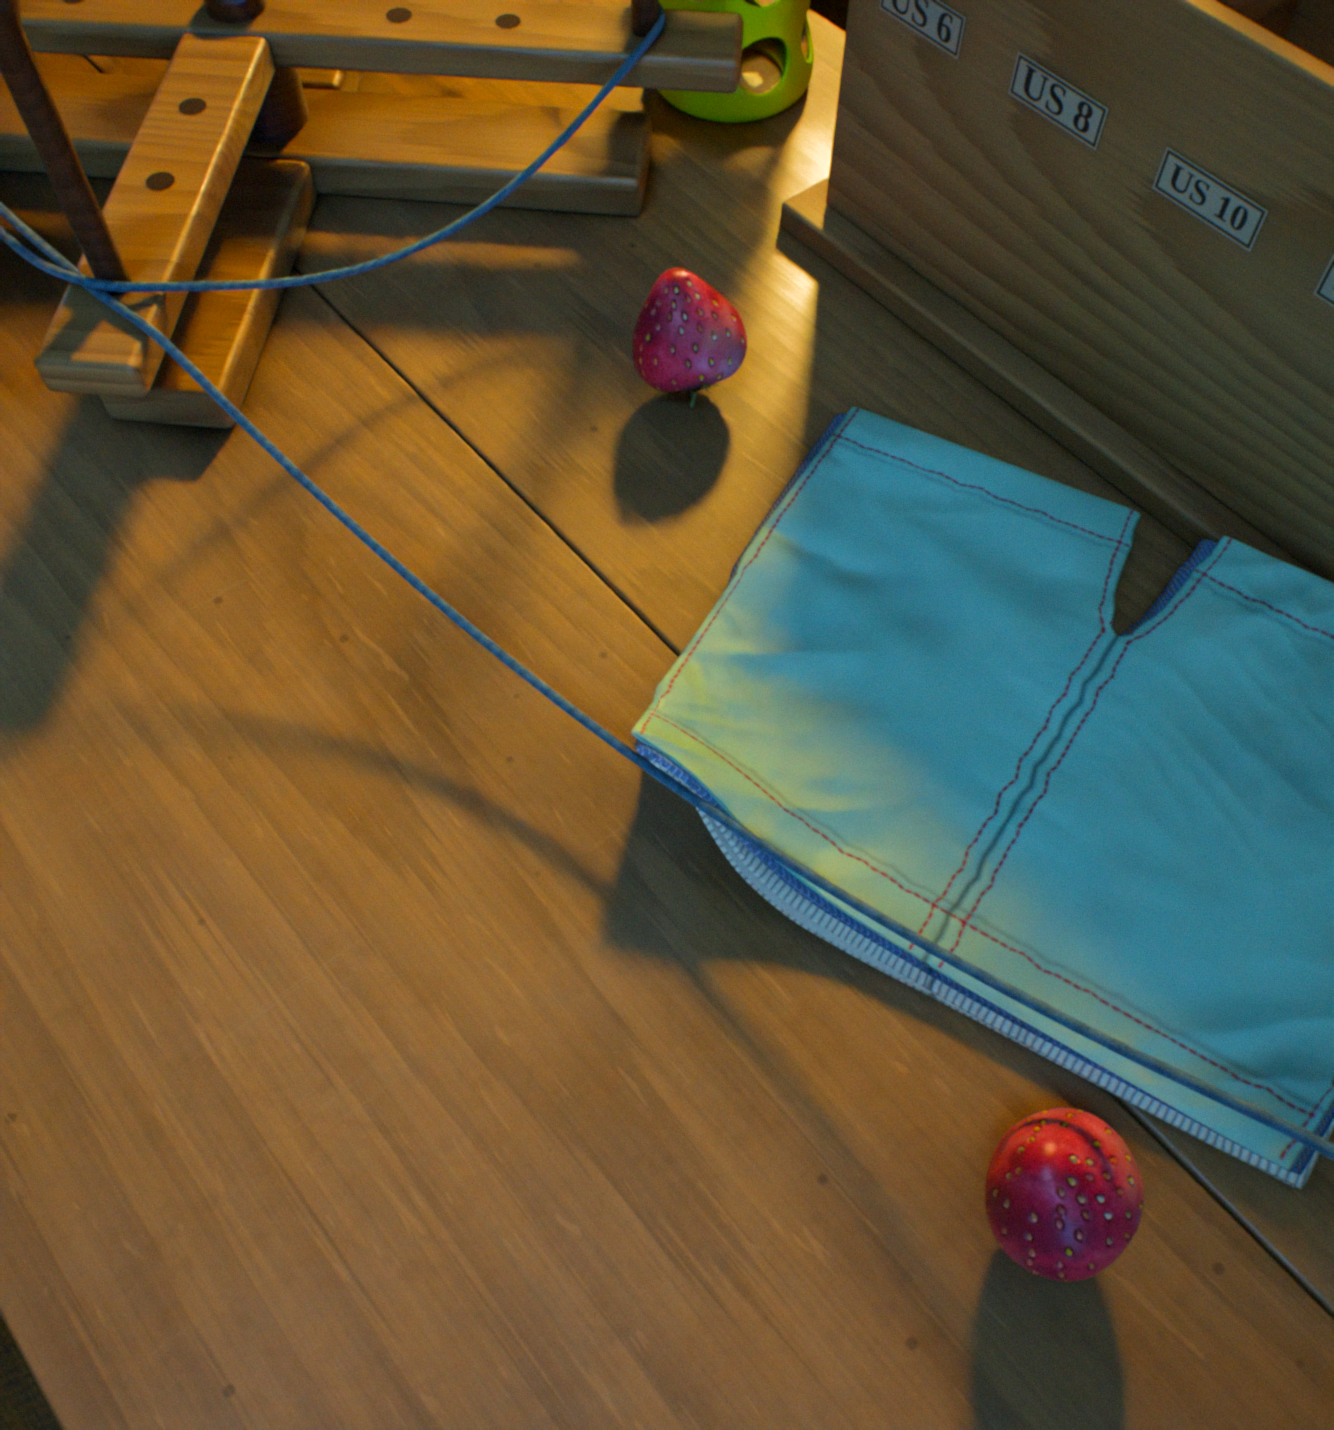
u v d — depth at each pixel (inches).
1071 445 18.68
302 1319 13.05
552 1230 13.50
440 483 18.45
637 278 20.55
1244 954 14.74
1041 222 17.49
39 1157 13.81
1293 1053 14.15
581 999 14.73
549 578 17.64
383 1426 12.59
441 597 17.47
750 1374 12.85
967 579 17.32
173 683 16.75
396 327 19.96
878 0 17.57
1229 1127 13.78
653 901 15.33
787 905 15.09
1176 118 15.08
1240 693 16.46
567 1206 13.62
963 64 17.05
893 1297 13.21
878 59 18.15
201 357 18.62
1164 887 15.14
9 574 17.58
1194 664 16.68
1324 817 15.43
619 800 15.98
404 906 15.26
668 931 15.14
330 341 19.81
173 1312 13.07
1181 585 17.26
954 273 19.32
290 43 19.50
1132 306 17.08
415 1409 12.67
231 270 19.51
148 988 14.74
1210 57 14.34
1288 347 15.59
